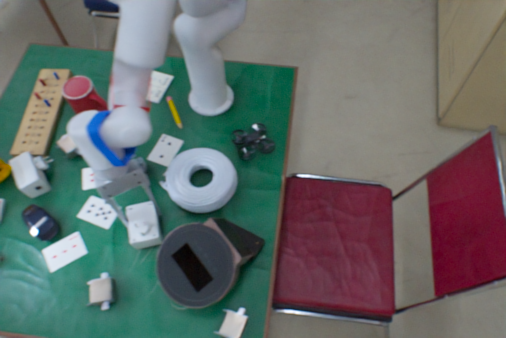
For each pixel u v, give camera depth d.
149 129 0.809
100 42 2.348
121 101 0.825
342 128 2.052
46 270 0.989
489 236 0.938
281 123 1.192
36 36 2.374
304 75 2.220
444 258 1.072
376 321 1.200
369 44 2.327
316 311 1.236
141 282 0.974
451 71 1.929
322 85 2.186
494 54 1.624
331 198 1.362
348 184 1.389
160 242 1.007
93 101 1.159
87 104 1.149
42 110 1.195
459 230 1.042
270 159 1.134
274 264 0.993
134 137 0.800
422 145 2.001
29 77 1.282
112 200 0.931
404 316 1.619
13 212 1.062
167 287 0.896
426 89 2.168
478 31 1.670
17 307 0.948
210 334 0.917
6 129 1.188
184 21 0.955
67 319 0.934
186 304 0.882
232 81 1.269
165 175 1.098
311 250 1.277
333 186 1.383
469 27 1.786
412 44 2.325
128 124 0.787
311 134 2.036
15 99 1.240
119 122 0.786
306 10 2.465
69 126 0.802
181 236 0.905
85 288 0.968
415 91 2.162
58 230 1.022
